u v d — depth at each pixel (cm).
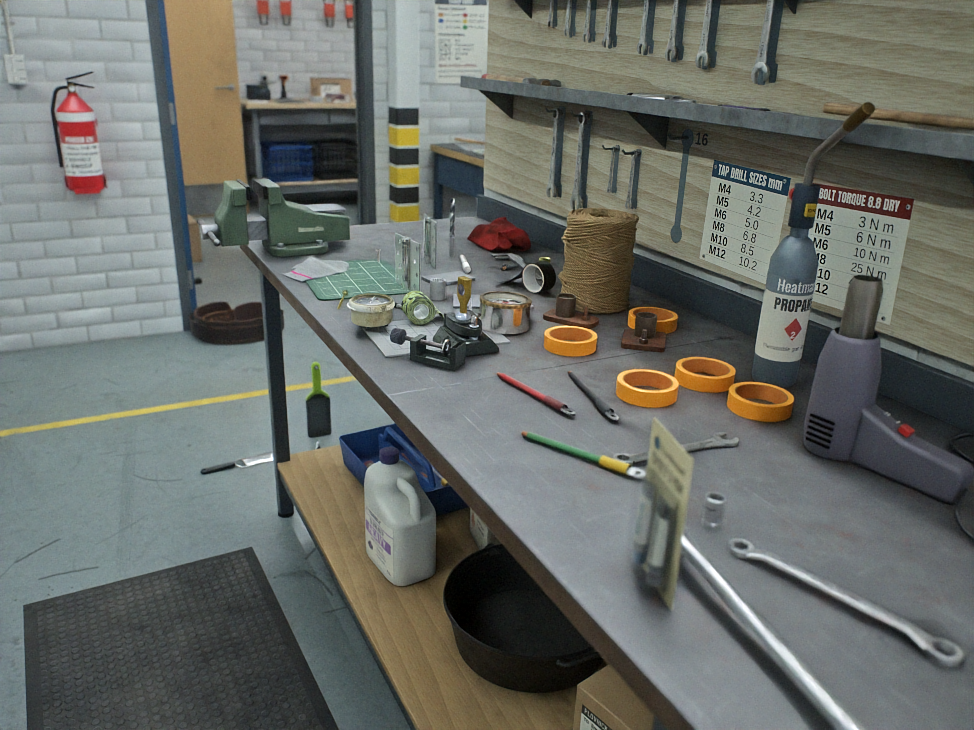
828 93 133.4
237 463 286.9
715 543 91.5
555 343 145.1
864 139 114.3
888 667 73.8
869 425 106.8
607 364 141.7
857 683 71.8
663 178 173.4
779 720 67.6
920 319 124.4
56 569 227.7
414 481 196.4
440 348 138.4
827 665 73.8
